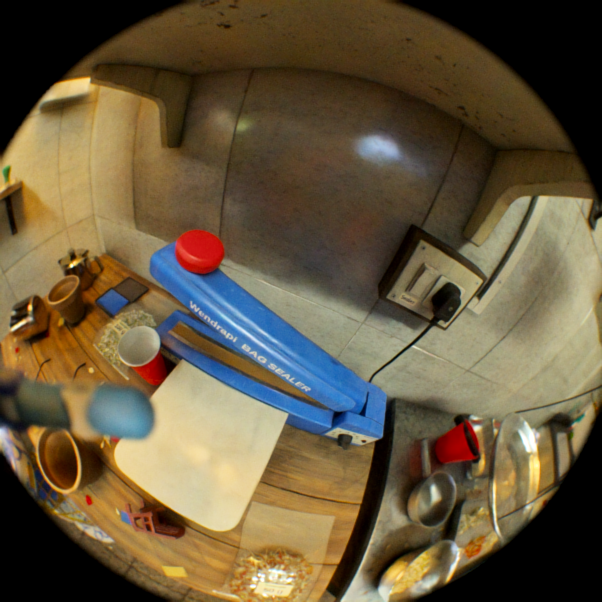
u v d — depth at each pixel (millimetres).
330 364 254
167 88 131
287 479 250
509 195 105
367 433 258
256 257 343
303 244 301
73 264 326
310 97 161
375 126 165
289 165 233
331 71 124
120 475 156
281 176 246
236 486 179
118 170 307
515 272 180
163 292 491
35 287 273
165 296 483
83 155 262
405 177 192
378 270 283
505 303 214
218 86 165
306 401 304
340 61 94
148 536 88
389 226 240
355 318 349
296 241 301
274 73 143
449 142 137
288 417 300
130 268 523
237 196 284
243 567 90
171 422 219
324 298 346
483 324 254
